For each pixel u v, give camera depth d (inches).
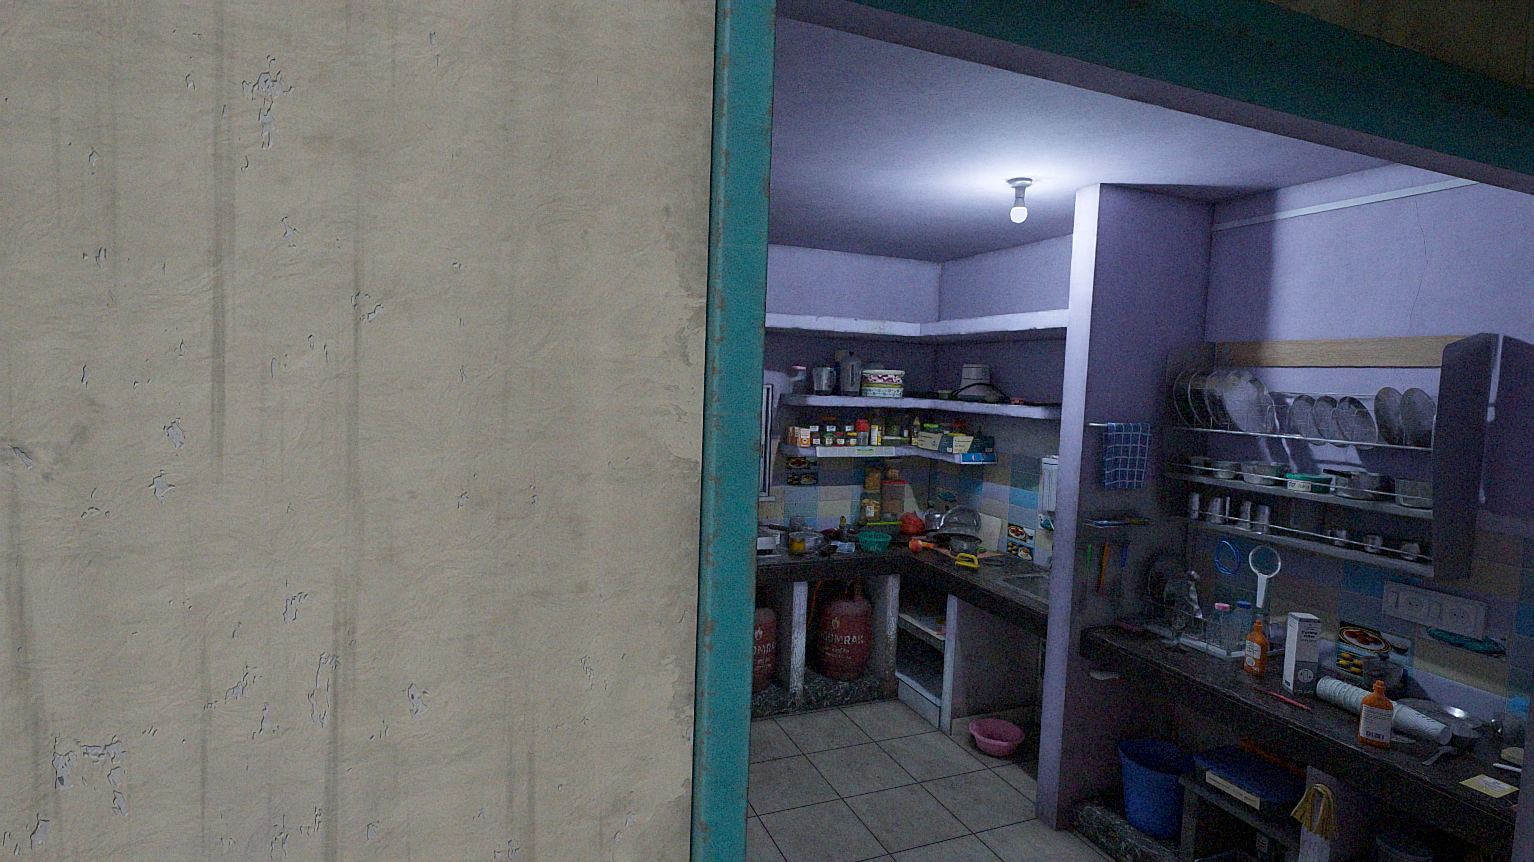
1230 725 95.73
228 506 9.28
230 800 9.54
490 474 10.40
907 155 103.32
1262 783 97.51
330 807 9.98
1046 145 96.86
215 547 9.26
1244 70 16.19
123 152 8.62
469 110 9.94
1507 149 20.61
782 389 179.98
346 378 9.65
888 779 134.73
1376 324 100.82
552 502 10.75
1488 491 89.60
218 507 9.24
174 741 9.26
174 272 8.89
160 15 8.65
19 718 8.66
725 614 11.46
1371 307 101.40
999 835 119.21
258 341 9.26
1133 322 118.19
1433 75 16.98
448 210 9.94
